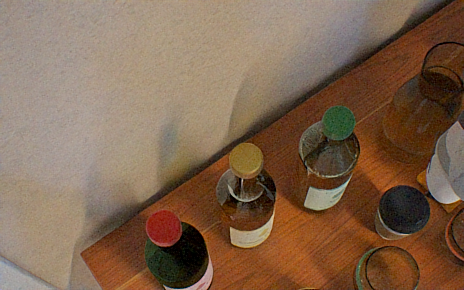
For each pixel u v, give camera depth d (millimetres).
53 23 534
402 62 1068
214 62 774
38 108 623
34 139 665
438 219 978
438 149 746
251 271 961
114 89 682
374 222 980
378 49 1123
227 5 684
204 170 1016
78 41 575
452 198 765
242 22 735
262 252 970
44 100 618
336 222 982
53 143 695
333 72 1076
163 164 943
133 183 931
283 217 987
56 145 703
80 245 1006
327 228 979
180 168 1000
